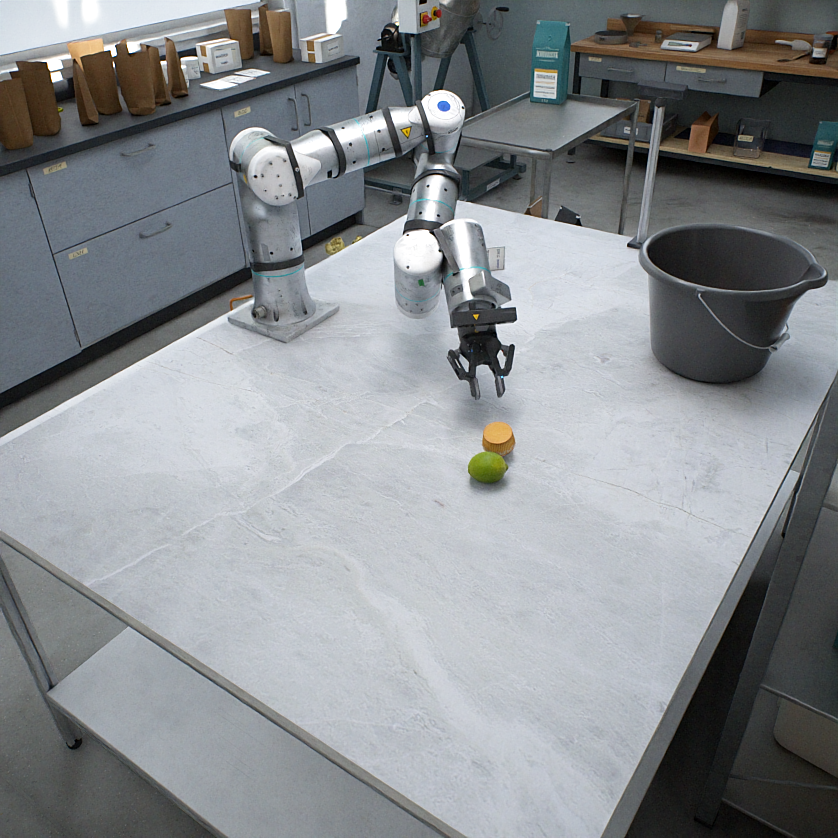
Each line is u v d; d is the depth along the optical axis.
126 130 3.161
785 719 1.737
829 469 1.191
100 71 3.241
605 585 1.247
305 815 1.577
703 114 5.040
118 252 3.334
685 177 5.159
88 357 3.458
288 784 1.631
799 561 1.298
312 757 1.678
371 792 1.612
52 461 1.543
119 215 3.282
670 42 4.805
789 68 4.400
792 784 1.573
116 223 3.283
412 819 1.565
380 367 1.790
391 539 1.343
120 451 1.563
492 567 1.285
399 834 1.542
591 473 1.469
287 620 1.208
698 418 1.599
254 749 1.697
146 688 1.829
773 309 1.557
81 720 1.765
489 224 2.448
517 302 2.026
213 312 3.818
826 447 1.177
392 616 1.208
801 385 1.685
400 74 4.499
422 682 1.111
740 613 2.250
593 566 1.280
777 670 1.500
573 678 1.110
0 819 1.825
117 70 3.191
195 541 1.352
